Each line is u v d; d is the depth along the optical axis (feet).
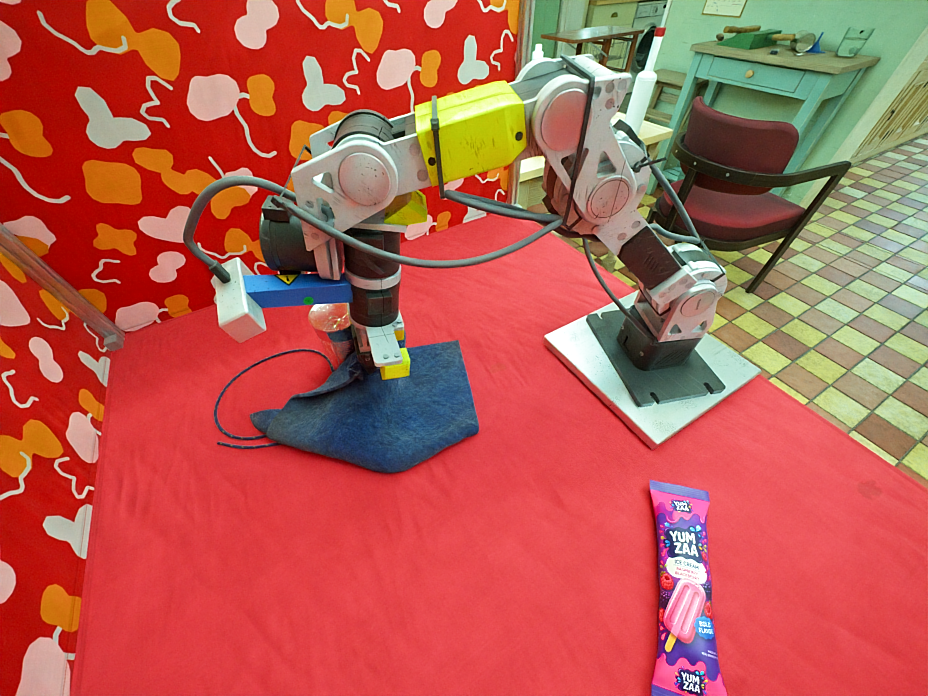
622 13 12.222
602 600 1.109
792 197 7.098
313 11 1.524
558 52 10.512
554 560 1.186
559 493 1.332
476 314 2.005
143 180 1.601
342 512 1.308
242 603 1.129
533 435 1.495
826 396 4.678
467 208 2.622
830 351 5.188
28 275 1.564
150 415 1.615
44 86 1.290
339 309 1.532
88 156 1.463
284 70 1.602
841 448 1.417
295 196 0.867
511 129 0.796
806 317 5.669
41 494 1.178
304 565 1.196
